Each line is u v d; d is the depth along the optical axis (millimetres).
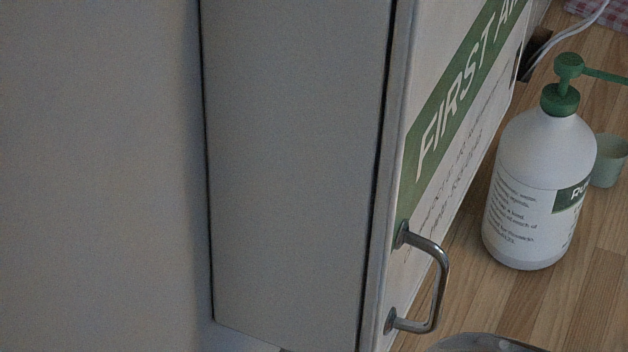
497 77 780
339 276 607
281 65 522
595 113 1645
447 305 1325
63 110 434
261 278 639
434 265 1378
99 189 485
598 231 1441
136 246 544
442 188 696
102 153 477
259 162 574
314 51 507
